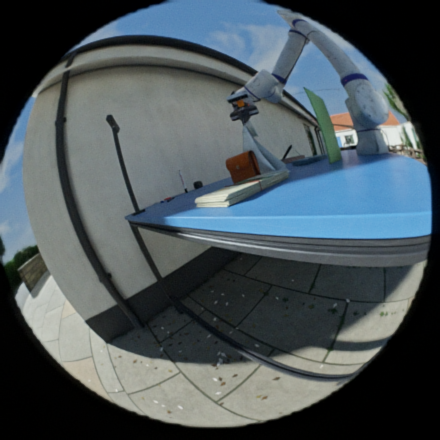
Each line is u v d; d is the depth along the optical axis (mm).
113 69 716
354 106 288
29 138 347
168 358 598
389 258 63
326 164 398
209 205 269
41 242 511
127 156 942
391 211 56
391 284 395
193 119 1310
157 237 1094
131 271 945
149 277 1030
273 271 1187
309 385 208
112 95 789
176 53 842
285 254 150
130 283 929
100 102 736
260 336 649
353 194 112
